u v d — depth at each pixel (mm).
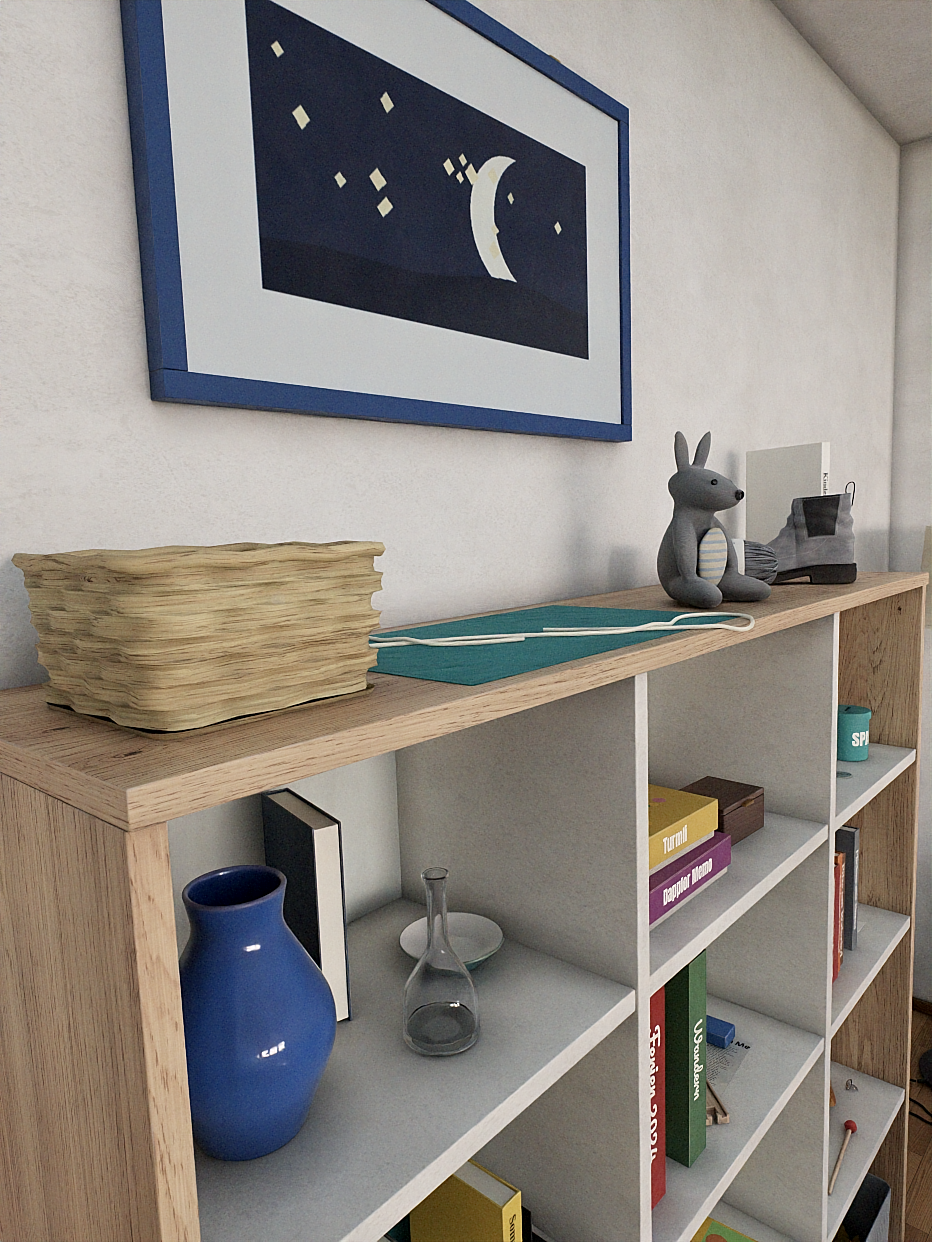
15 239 659
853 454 2221
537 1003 777
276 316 821
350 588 575
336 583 564
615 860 794
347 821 938
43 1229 554
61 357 690
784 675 1212
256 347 806
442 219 986
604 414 1270
